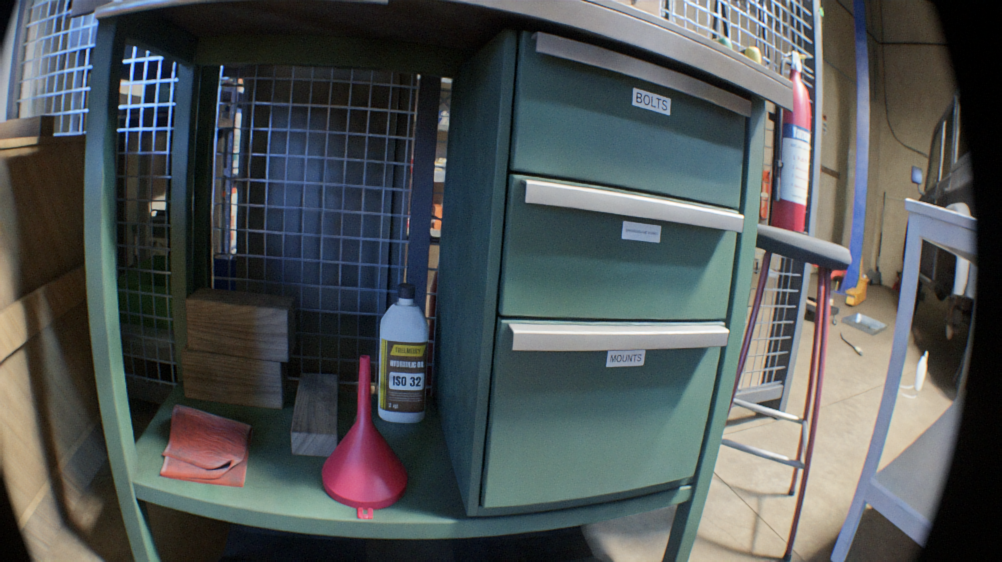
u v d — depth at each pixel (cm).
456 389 82.4
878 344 259.8
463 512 71.8
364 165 111.9
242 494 64.5
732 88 75.7
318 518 64.7
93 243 50.5
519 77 60.6
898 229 586.1
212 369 86.4
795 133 122.5
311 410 85.8
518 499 69.9
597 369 69.3
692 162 68.0
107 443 54.5
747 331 97.3
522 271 64.3
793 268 154.5
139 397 104.0
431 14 72.3
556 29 72.0
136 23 53.9
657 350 71.4
